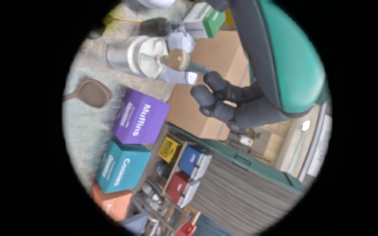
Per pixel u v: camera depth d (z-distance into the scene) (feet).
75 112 0.862
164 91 1.656
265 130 14.489
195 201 6.216
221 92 0.433
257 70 0.178
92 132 1.040
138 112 1.112
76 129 0.902
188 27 1.457
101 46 0.866
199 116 2.902
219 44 3.120
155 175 6.949
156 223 2.391
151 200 6.127
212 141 5.866
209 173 6.337
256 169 4.010
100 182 1.105
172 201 6.521
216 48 3.132
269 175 3.821
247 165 4.114
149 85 1.423
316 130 4.766
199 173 5.405
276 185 4.915
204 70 0.767
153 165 6.474
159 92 1.589
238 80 3.816
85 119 0.953
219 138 4.366
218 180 6.050
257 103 0.308
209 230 9.592
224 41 3.073
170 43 1.393
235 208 5.340
